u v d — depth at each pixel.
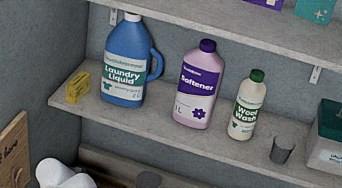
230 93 1.448
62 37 1.306
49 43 1.234
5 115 1.102
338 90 1.330
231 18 1.106
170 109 1.373
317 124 1.250
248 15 1.138
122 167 1.713
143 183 1.578
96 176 1.722
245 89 1.217
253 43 1.042
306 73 1.335
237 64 1.388
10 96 1.101
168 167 1.689
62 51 1.337
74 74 1.443
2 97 1.062
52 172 1.101
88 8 1.431
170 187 1.695
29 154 1.311
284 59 1.333
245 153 1.261
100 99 1.359
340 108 1.246
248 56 1.364
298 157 1.279
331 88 1.334
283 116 1.434
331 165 1.226
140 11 1.084
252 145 1.293
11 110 1.127
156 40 1.427
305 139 1.352
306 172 1.231
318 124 1.217
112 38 1.244
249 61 1.371
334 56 1.034
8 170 1.163
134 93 1.316
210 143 1.274
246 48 1.352
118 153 1.726
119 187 1.705
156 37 1.422
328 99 1.274
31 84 1.199
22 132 1.189
